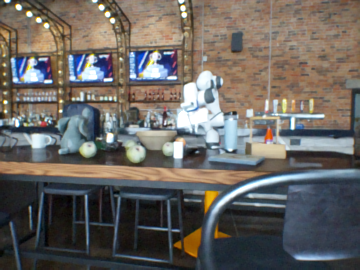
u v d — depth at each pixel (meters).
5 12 6.540
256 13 5.383
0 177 0.935
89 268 1.338
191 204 2.774
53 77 6.364
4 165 0.833
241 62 5.487
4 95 6.661
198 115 1.223
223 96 5.592
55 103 6.321
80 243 1.853
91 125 1.440
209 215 0.343
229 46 5.519
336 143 2.467
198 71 5.671
